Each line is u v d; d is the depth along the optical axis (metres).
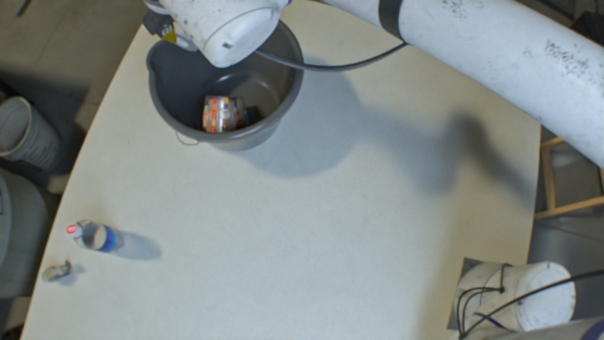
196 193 0.995
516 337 0.398
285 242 0.958
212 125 0.896
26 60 2.078
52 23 2.162
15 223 1.220
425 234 0.962
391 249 0.951
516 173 1.010
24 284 1.336
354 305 0.910
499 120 1.059
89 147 1.034
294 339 0.885
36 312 0.884
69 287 0.912
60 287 0.910
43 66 2.058
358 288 0.923
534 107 0.275
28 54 2.092
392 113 1.063
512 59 0.271
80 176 1.008
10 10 2.223
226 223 0.972
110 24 2.135
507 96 0.298
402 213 0.979
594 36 1.682
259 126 0.788
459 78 1.100
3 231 1.141
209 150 1.031
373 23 0.390
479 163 1.019
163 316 0.898
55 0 2.227
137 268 0.934
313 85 1.088
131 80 1.098
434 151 1.030
